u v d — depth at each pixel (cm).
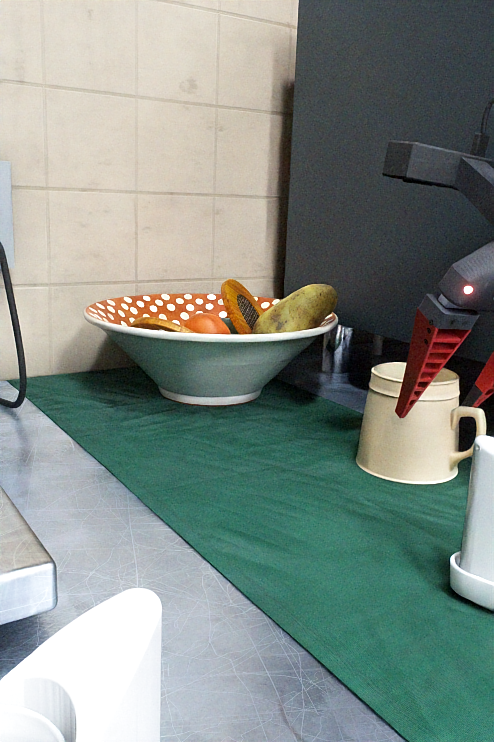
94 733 19.1
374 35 74.5
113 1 79.4
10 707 20.9
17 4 74.2
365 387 85.5
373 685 32.6
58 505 50.3
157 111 85.0
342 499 52.8
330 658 34.4
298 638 36.0
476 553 39.0
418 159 50.8
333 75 80.5
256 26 89.7
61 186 80.8
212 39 86.8
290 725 30.2
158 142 86.0
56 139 79.3
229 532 47.0
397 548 45.7
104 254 85.4
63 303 84.0
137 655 20.7
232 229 94.3
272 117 93.9
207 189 91.0
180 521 48.3
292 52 93.3
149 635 21.3
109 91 81.4
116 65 81.2
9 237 76.7
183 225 90.3
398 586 41.2
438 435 55.8
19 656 33.9
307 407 76.0
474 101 64.6
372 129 76.1
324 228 84.5
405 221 73.3
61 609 37.8
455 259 68.2
